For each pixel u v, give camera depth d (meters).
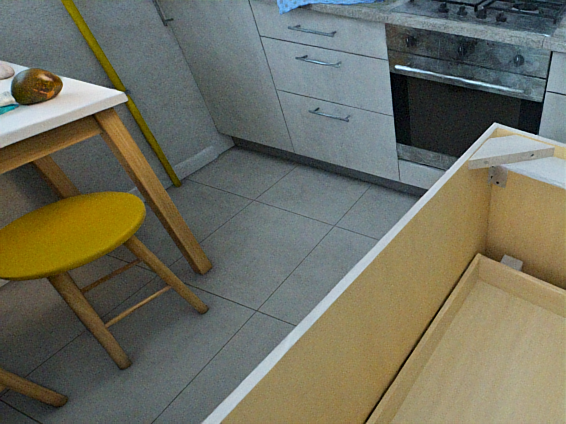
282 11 1.336
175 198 1.723
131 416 1.040
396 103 1.482
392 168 1.708
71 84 1.019
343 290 0.427
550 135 1.355
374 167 1.742
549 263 0.893
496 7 1.303
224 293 1.353
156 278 1.385
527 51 1.199
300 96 1.632
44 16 1.279
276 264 1.470
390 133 1.590
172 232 1.266
